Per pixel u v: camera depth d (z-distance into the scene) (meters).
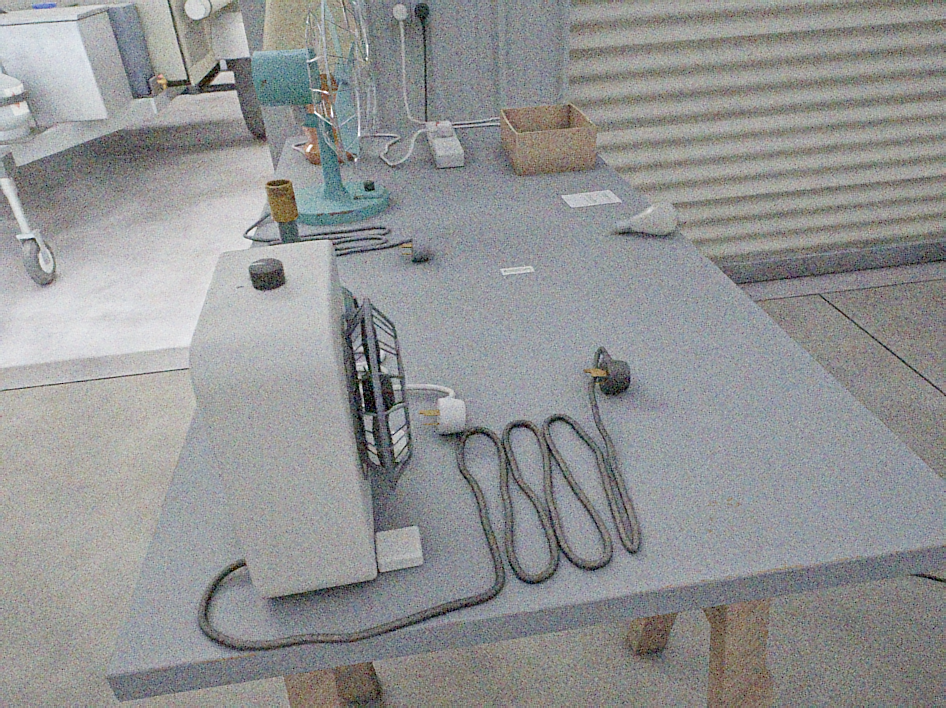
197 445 0.752
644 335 0.898
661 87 2.216
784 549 0.589
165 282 2.930
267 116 2.000
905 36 2.253
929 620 1.378
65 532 1.711
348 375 0.528
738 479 0.664
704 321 0.920
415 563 0.590
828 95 2.310
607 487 0.655
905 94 2.342
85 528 1.719
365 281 1.079
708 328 0.904
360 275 1.099
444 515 0.644
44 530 1.721
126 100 3.350
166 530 0.647
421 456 0.717
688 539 0.604
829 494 0.641
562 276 1.057
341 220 1.295
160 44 3.577
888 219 2.589
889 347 2.218
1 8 3.398
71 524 1.734
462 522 0.635
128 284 2.933
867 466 0.670
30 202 3.951
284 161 1.669
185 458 0.735
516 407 0.780
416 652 0.559
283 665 0.543
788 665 1.313
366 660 0.555
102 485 1.853
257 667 0.540
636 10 2.087
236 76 4.467
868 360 2.162
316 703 0.853
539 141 1.446
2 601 1.540
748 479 0.663
